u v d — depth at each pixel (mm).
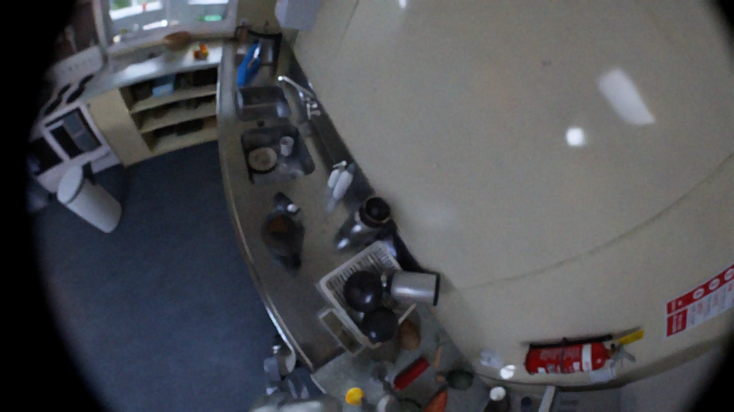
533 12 228
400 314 699
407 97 541
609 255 244
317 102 954
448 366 632
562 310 342
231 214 552
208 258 916
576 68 221
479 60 359
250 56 834
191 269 790
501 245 457
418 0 389
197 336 575
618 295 219
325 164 931
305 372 858
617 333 202
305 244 671
